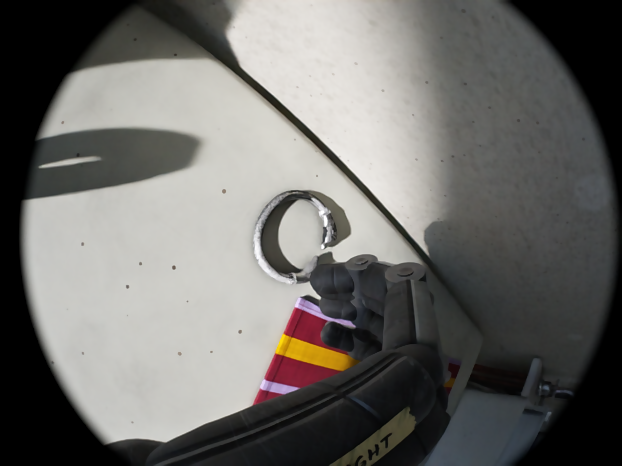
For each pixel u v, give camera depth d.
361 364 0.052
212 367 0.187
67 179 0.124
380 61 0.156
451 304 0.387
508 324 0.424
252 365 0.206
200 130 0.187
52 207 0.117
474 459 0.429
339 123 0.234
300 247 0.237
